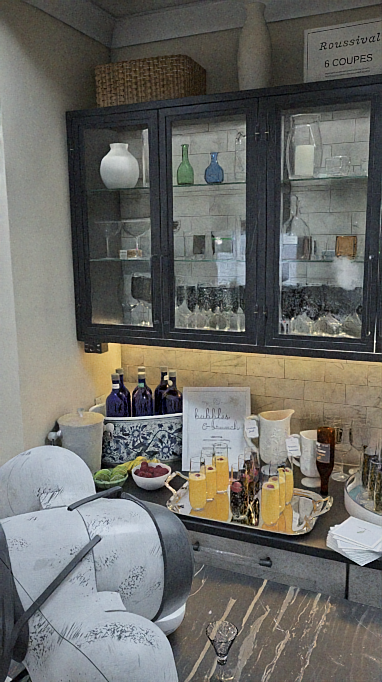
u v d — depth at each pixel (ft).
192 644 4.383
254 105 5.746
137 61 6.292
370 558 4.989
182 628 4.564
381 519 5.391
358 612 4.729
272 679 4.027
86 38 6.929
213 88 6.976
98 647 1.265
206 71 6.742
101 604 1.423
